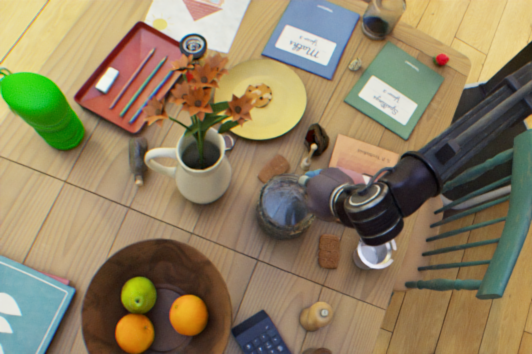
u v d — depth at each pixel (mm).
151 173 844
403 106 1115
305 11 1018
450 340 1945
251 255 930
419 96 1138
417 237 1434
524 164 1122
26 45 1301
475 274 2029
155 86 846
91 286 705
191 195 806
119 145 814
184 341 844
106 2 813
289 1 1006
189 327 794
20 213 720
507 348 2064
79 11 1378
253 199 941
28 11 1314
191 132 645
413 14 2029
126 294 737
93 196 785
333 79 1044
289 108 983
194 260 813
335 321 998
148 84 839
